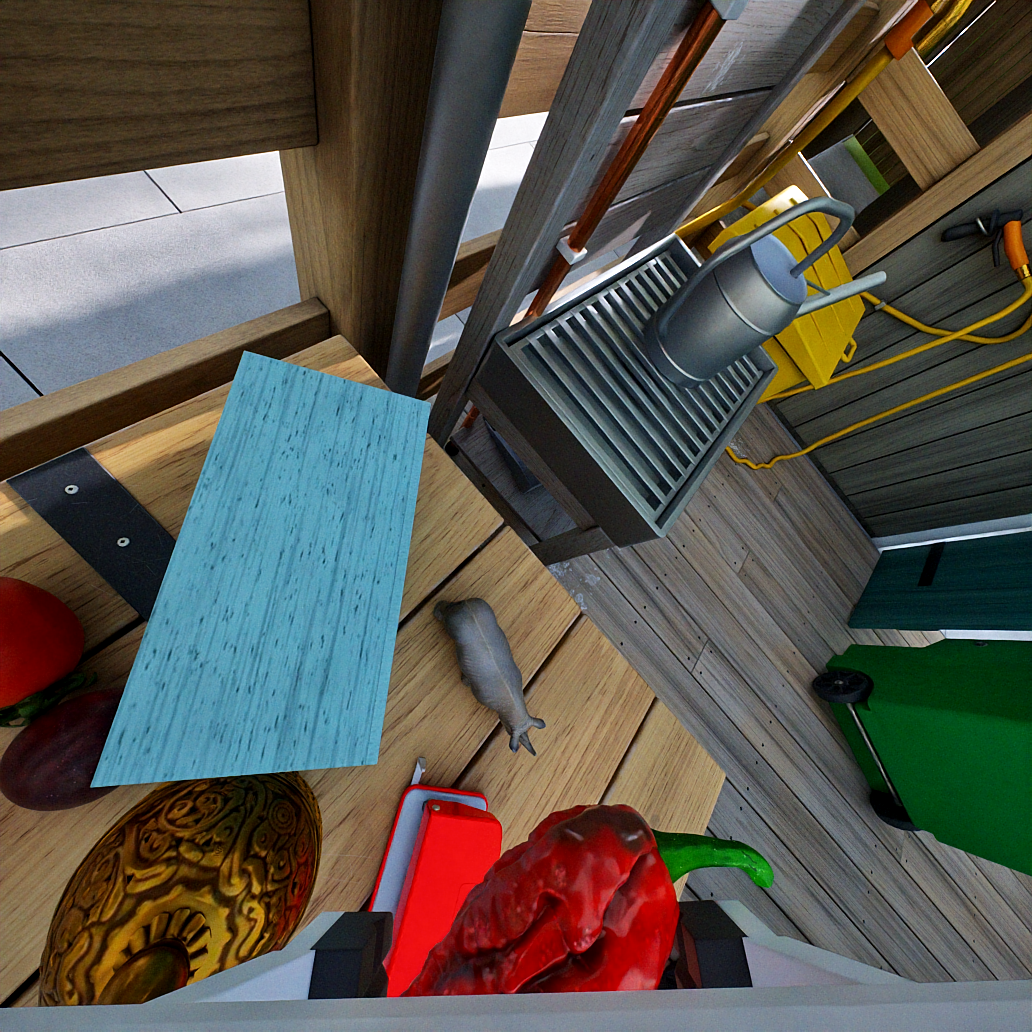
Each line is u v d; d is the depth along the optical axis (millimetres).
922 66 1018
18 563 219
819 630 1472
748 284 528
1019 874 1593
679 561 1258
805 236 1035
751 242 477
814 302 667
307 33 212
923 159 1105
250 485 147
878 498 1700
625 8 249
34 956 186
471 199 270
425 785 270
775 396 1501
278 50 209
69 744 174
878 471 1636
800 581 1506
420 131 271
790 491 1651
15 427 277
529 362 560
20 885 190
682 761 370
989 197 1054
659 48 277
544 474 650
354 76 216
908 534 1709
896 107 1081
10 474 298
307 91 234
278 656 136
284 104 231
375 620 152
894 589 1556
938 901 1338
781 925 1045
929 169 1109
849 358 1096
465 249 511
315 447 161
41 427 285
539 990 56
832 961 55
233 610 134
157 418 266
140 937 126
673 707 1091
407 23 212
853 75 1095
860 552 1759
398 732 276
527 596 348
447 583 323
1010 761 944
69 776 172
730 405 752
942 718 1032
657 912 63
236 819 154
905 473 1577
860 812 1295
